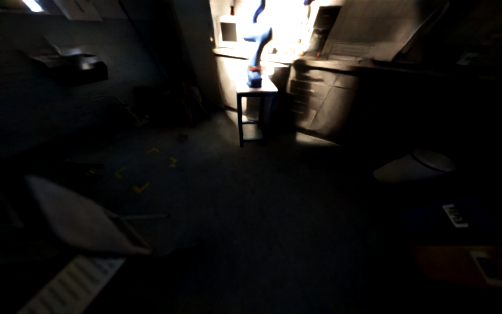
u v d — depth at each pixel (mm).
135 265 445
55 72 1095
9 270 414
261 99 1434
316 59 1091
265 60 1287
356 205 1052
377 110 1105
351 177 1252
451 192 972
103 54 1488
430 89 876
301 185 1170
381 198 1103
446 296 701
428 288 721
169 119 1904
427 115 978
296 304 664
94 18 1280
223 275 732
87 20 1255
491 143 880
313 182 1197
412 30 1014
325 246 846
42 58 1122
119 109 1810
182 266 754
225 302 661
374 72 922
